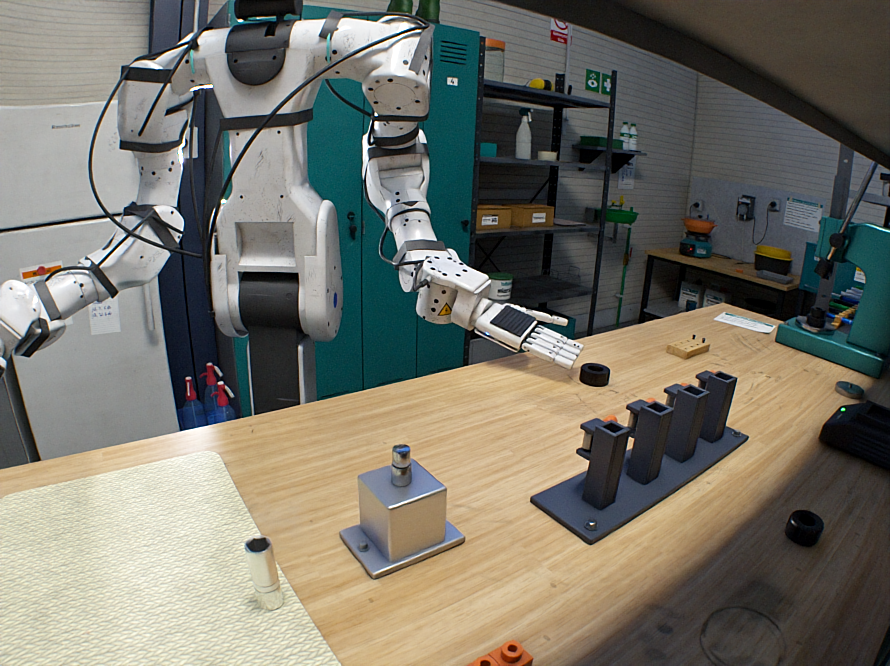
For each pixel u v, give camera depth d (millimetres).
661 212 4189
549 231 2778
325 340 966
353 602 408
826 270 961
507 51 2857
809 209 3373
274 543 467
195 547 442
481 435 686
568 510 528
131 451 584
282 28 733
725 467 618
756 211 3744
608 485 521
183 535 455
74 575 375
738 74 301
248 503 521
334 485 565
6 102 1547
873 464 605
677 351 990
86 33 1636
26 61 1544
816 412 765
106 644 317
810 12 177
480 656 361
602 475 518
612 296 4104
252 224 884
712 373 672
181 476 545
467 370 888
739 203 3772
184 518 479
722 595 412
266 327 950
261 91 770
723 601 405
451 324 2477
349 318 2153
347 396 775
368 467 603
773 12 187
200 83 784
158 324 1627
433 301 909
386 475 471
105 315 1506
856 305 1407
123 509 475
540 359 949
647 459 563
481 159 2386
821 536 475
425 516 453
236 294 921
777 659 335
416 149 1039
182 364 2112
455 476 595
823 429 661
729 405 657
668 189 4162
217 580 407
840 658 328
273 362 967
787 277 3278
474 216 2458
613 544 488
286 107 782
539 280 3318
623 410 767
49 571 372
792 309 3742
